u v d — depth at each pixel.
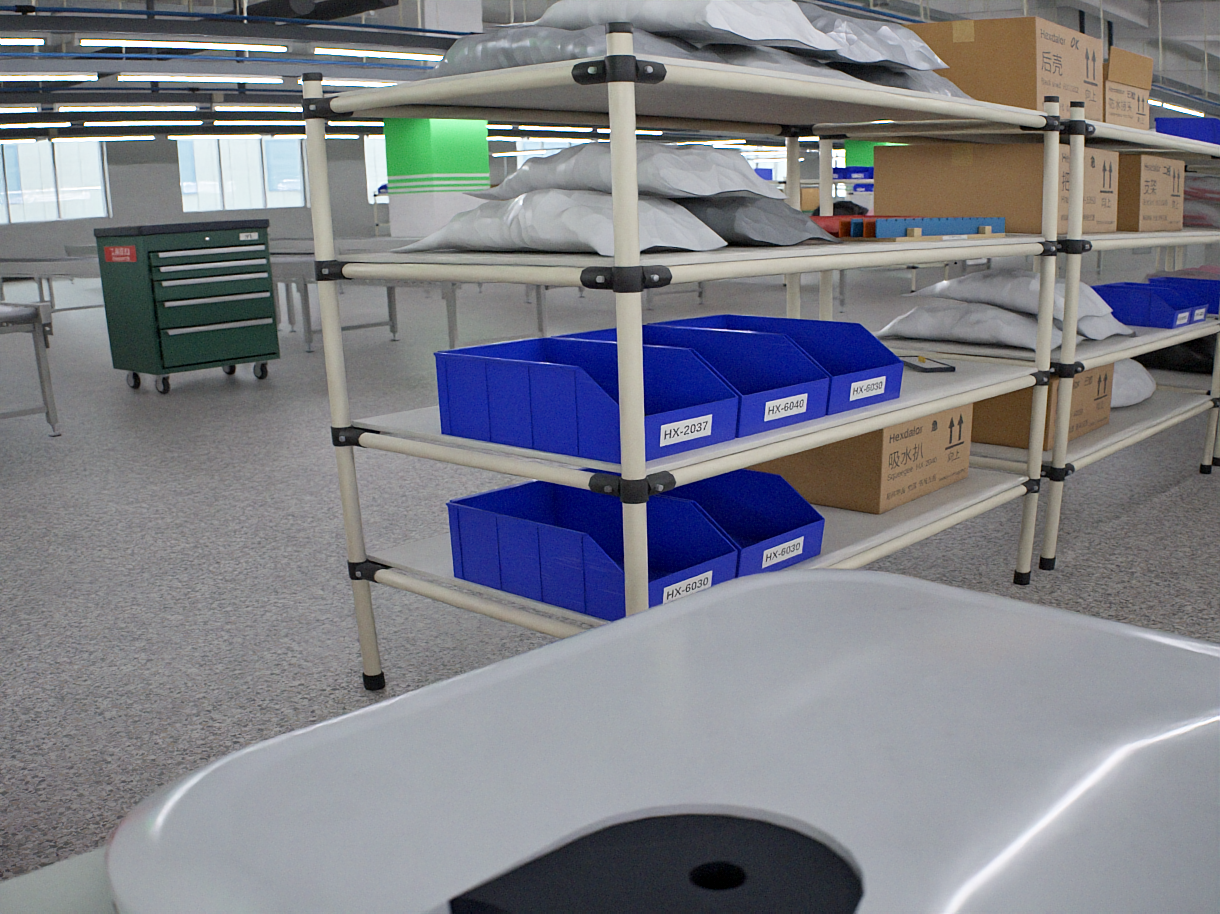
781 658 0.658
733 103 1.878
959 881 0.425
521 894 0.436
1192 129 3.187
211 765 0.552
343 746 0.573
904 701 0.589
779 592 0.788
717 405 1.568
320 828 0.489
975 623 0.713
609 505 1.814
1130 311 2.981
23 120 9.825
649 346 1.670
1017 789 0.493
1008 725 0.556
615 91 1.265
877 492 2.058
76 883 0.530
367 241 10.372
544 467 1.527
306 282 6.360
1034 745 0.533
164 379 5.150
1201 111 10.726
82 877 0.535
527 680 0.652
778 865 0.452
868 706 0.586
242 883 0.446
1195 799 0.475
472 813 0.495
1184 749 0.522
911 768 0.517
